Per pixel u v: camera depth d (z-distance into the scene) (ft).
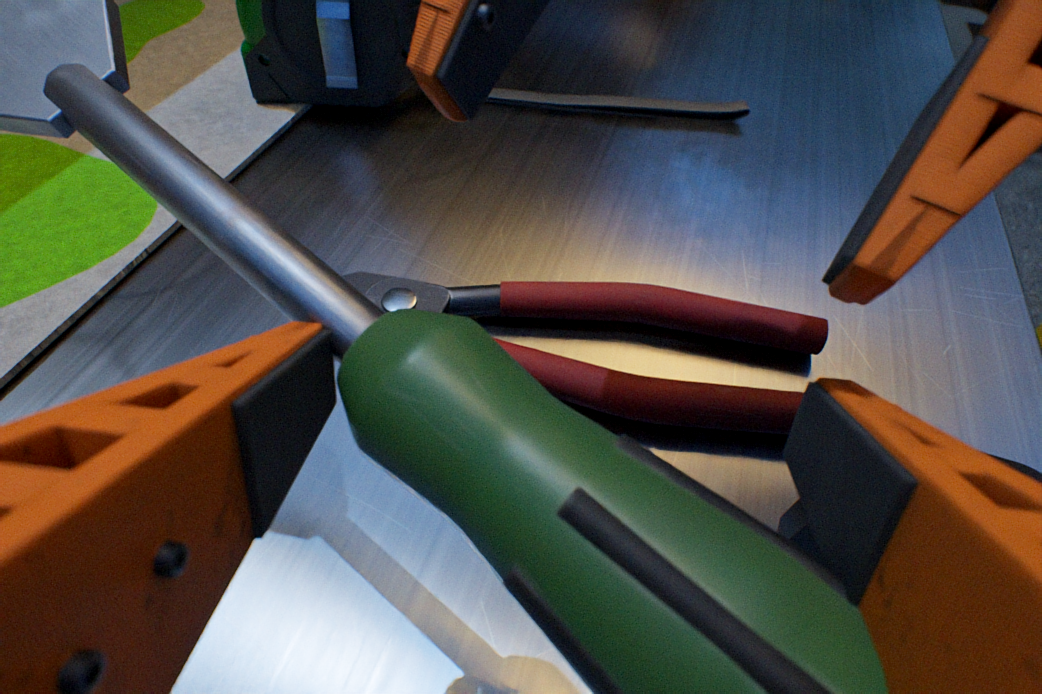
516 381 0.213
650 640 0.172
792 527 0.412
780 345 0.630
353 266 0.706
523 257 0.726
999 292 0.718
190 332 0.633
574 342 0.644
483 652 0.448
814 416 0.216
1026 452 0.577
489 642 0.453
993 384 0.628
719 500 0.197
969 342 0.665
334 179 0.811
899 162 0.180
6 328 0.607
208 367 0.185
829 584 0.183
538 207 0.789
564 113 0.941
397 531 0.505
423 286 0.637
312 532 0.502
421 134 0.889
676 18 1.185
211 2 1.114
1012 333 0.676
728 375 0.623
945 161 0.172
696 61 1.071
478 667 0.442
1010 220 5.627
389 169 0.830
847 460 0.190
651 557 0.176
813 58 1.096
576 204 0.796
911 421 0.190
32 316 0.619
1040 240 5.454
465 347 0.213
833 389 0.213
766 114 0.962
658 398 0.552
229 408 0.171
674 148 0.890
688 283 0.708
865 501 0.177
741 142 0.907
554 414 0.209
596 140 0.896
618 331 0.656
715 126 0.933
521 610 0.468
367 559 0.489
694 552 0.178
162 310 0.651
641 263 0.727
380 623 0.459
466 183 0.816
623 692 0.178
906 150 0.180
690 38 1.130
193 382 0.177
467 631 0.457
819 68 1.071
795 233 0.774
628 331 0.657
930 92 1.030
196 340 0.627
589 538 0.181
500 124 0.914
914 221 0.175
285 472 0.206
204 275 0.687
